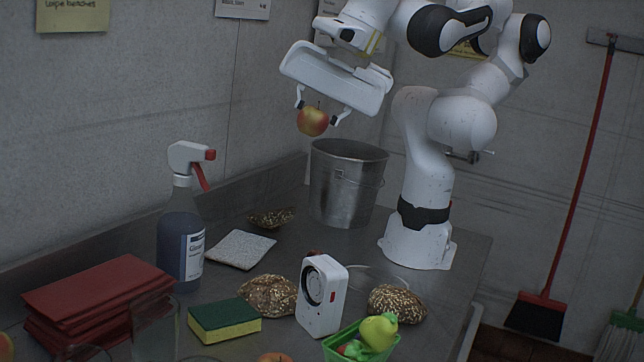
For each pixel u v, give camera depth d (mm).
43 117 687
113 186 862
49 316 614
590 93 1841
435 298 972
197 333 748
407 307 867
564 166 1950
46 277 728
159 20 857
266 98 1275
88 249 803
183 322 782
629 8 1696
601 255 1948
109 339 694
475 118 949
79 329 628
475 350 2284
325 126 921
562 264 2033
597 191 1907
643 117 1762
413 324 871
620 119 1807
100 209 845
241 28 1088
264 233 1164
